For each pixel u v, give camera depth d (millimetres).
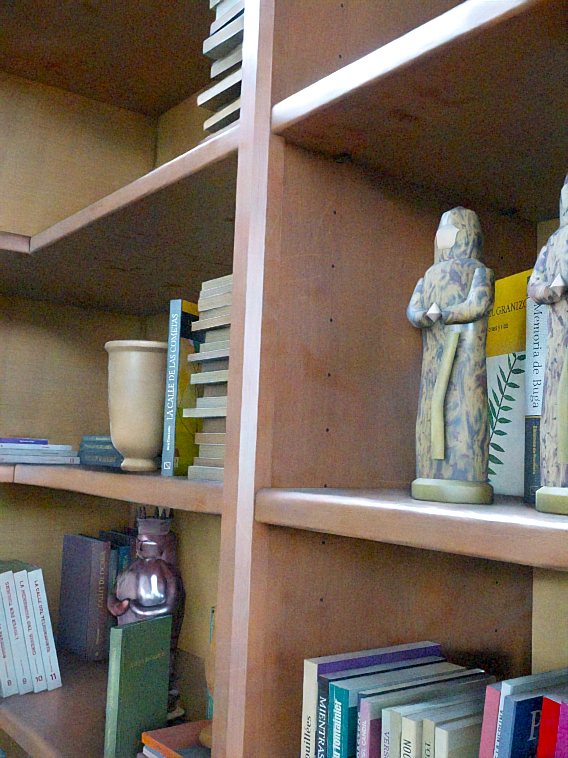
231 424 693
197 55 1465
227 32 823
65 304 1602
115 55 1477
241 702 660
